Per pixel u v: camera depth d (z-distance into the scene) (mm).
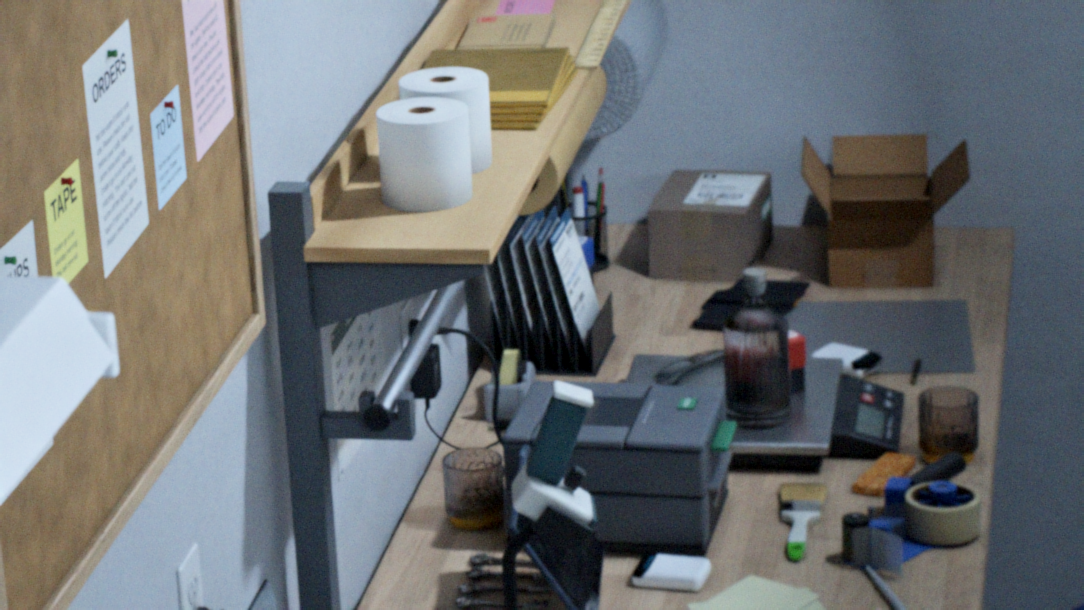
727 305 4858
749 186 5062
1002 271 4936
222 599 3421
